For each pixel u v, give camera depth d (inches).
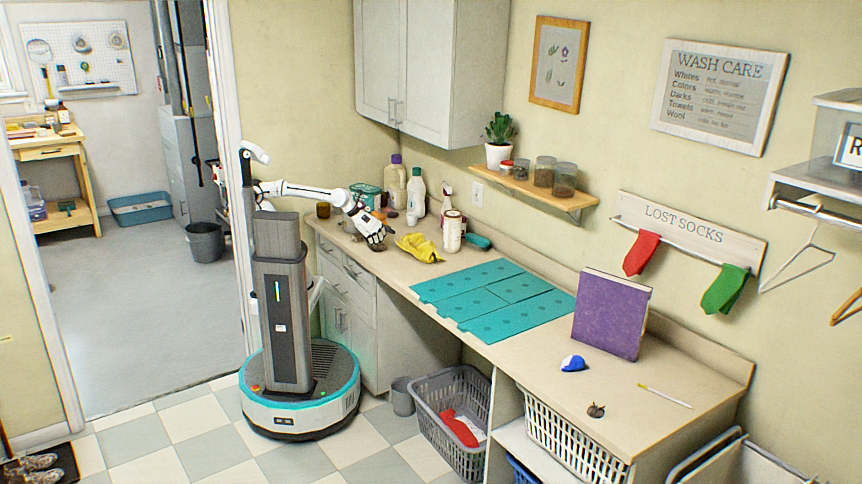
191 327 164.32
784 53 73.43
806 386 81.09
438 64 109.05
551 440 100.86
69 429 126.95
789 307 80.51
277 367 121.24
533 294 109.34
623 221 98.29
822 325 77.64
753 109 77.97
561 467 95.72
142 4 212.44
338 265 134.62
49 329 117.49
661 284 95.93
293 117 130.14
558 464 96.28
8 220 107.45
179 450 124.25
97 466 119.90
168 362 150.32
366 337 132.27
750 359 86.67
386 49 121.27
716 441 83.19
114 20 209.50
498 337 96.91
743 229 83.14
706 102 82.77
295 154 133.49
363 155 143.24
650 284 97.63
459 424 131.42
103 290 180.69
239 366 149.55
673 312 95.33
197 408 135.65
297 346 118.71
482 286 111.76
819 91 71.86
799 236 77.43
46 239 210.57
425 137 116.88
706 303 86.68
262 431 125.69
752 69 76.93
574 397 84.48
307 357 120.74
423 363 140.08
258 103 124.82
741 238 82.99
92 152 220.41
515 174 109.41
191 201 205.08
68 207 208.88
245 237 133.56
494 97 113.68
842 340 76.11
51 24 199.32
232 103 121.35
